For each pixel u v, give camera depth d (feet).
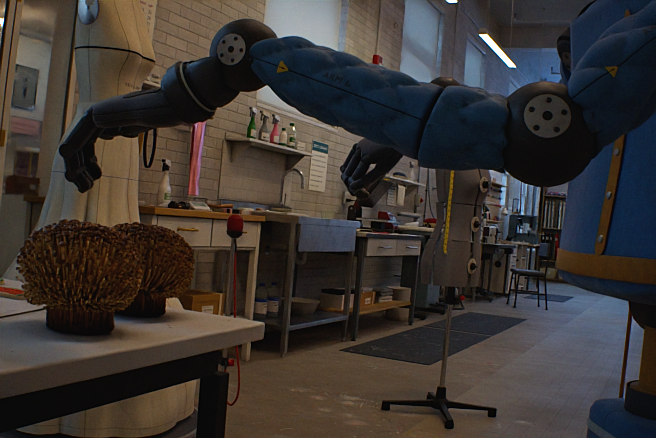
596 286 2.878
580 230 2.968
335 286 22.512
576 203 3.122
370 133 2.258
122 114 2.495
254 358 15.356
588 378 15.970
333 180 21.813
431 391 13.640
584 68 2.080
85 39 7.908
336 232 17.432
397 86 2.211
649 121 2.614
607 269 2.709
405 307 22.774
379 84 2.215
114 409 7.366
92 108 2.559
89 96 7.979
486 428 11.264
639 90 2.031
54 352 2.440
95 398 2.709
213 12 15.813
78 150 2.674
